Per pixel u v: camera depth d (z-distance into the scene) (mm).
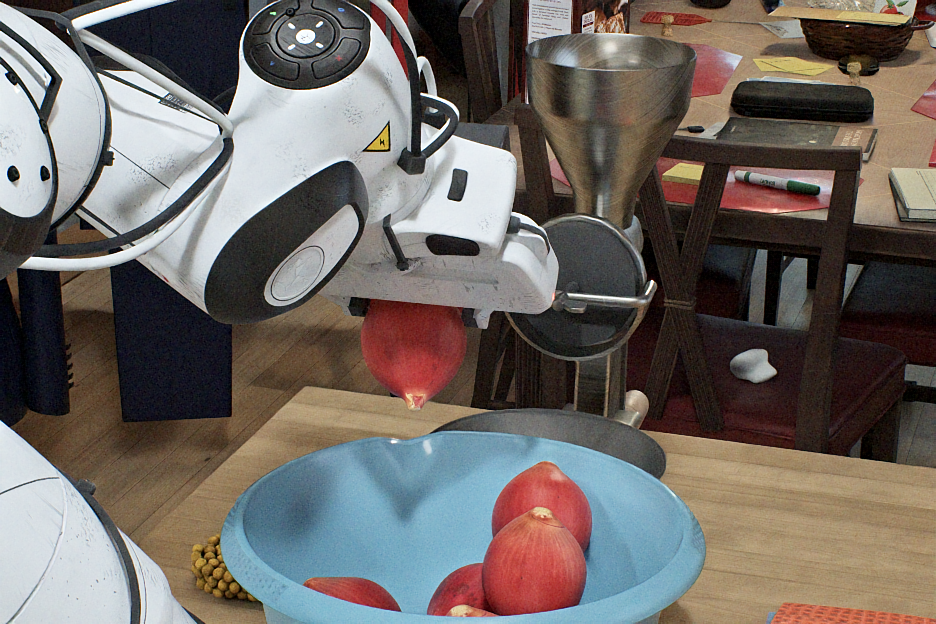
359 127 1207
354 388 4582
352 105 1192
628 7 3747
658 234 3136
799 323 5018
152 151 1213
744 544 1757
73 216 5689
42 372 3729
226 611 1631
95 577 881
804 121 3702
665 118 1830
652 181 3101
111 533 899
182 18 3642
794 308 5116
